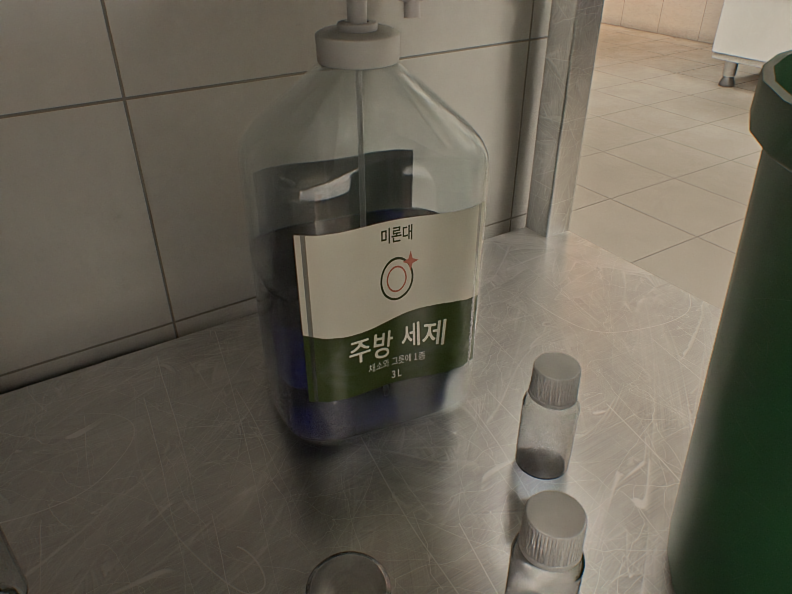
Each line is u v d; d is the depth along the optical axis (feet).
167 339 1.924
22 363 1.719
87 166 1.585
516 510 1.327
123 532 1.285
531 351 1.783
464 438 1.502
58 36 1.430
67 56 1.457
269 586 1.185
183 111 1.650
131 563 1.226
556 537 0.952
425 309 1.343
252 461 1.444
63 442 1.495
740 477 0.899
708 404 1.007
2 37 1.376
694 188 4.407
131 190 1.669
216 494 1.365
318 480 1.397
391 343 1.361
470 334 1.443
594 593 1.171
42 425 1.543
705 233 3.833
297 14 1.696
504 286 2.075
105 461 1.445
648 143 5.187
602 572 1.206
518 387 1.655
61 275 1.670
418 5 0.958
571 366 1.292
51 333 1.725
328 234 1.162
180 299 1.887
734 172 4.652
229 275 1.940
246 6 1.617
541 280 2.106
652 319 1.913
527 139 2.359
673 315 1.931
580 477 1.401
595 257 2.236
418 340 1.381
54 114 1.495
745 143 5.179
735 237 3.788
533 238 2.359
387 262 1.253
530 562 1.000
